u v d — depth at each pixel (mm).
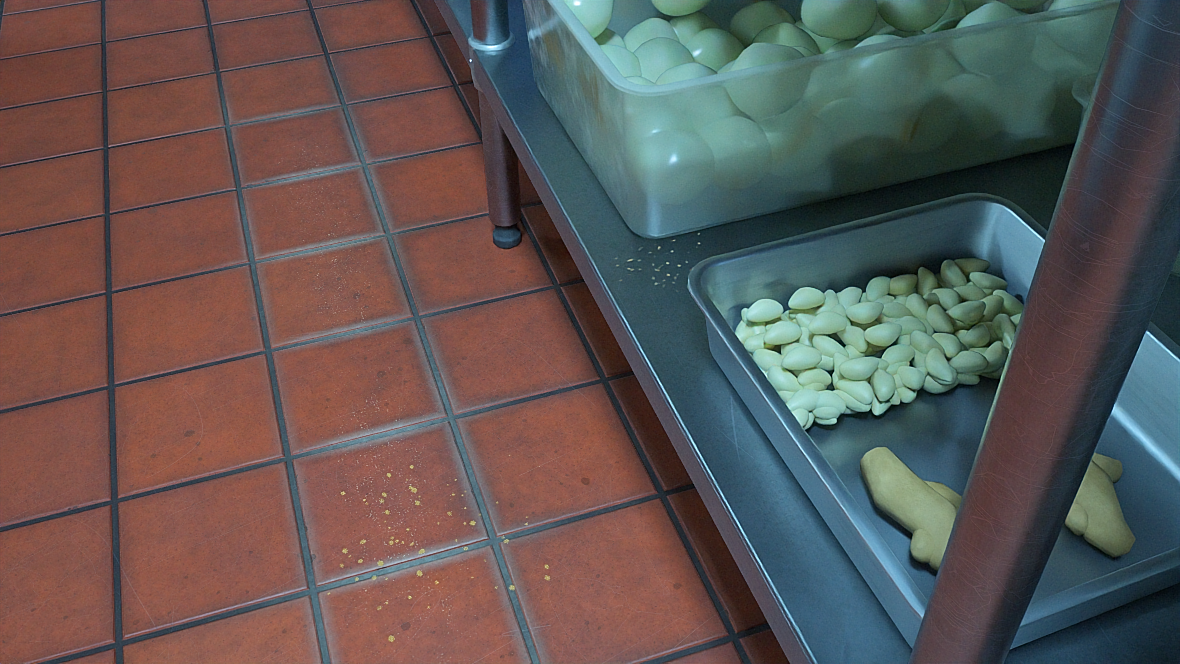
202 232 1345
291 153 1475
